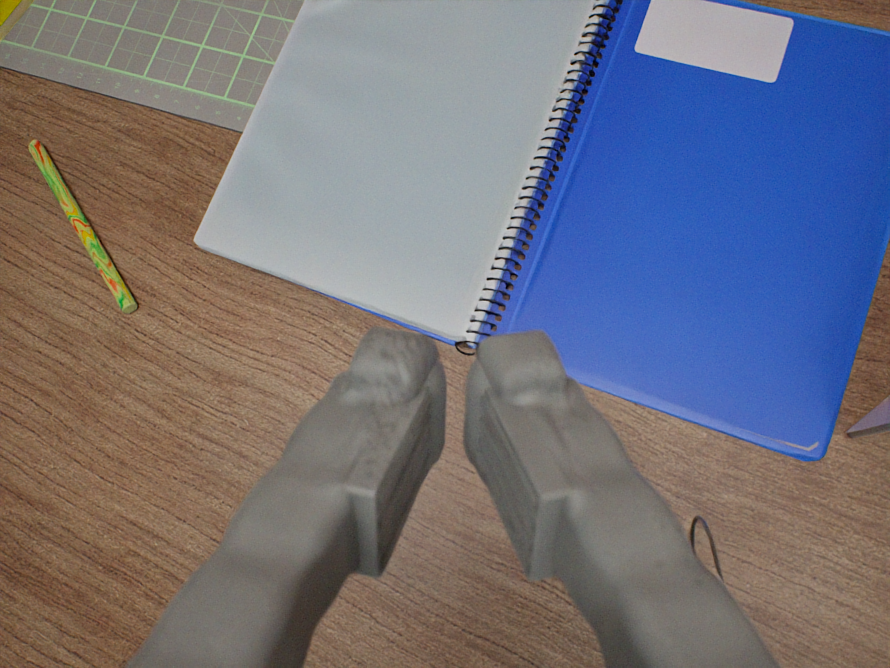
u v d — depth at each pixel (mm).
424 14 330
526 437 119
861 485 266
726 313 286
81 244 348
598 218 302
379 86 326
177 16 365
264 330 321
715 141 301
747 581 265
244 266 330
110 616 305
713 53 310
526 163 308
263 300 324
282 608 92
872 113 293
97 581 309
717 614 91
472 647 277
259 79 348
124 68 363
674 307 289
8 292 349
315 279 310
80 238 341
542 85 313
